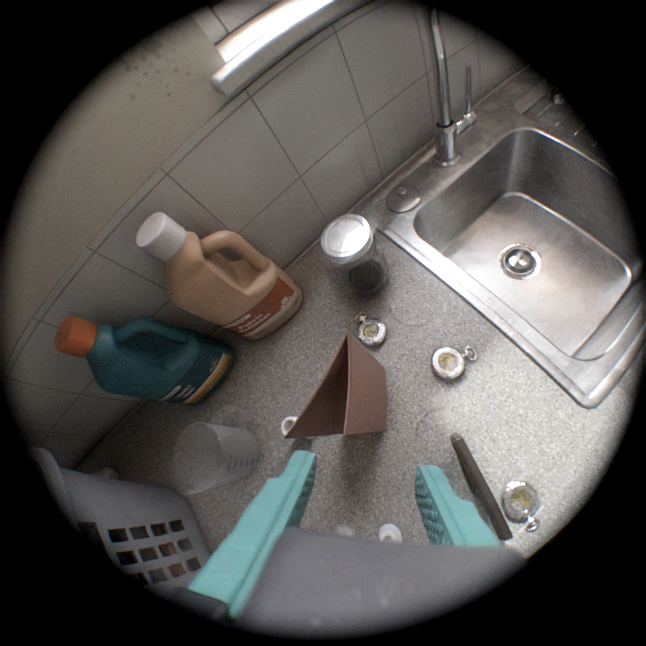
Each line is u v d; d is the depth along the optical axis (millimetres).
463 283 442
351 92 413
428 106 509
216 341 537
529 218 599
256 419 502
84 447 629
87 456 646
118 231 369
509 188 626
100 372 380
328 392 301
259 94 349
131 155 322
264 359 540
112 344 371
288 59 335
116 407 603
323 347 501
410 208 523
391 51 393
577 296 508
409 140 546
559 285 529
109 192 335
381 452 405
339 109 424
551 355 358
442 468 367
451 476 359
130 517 363
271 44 290
